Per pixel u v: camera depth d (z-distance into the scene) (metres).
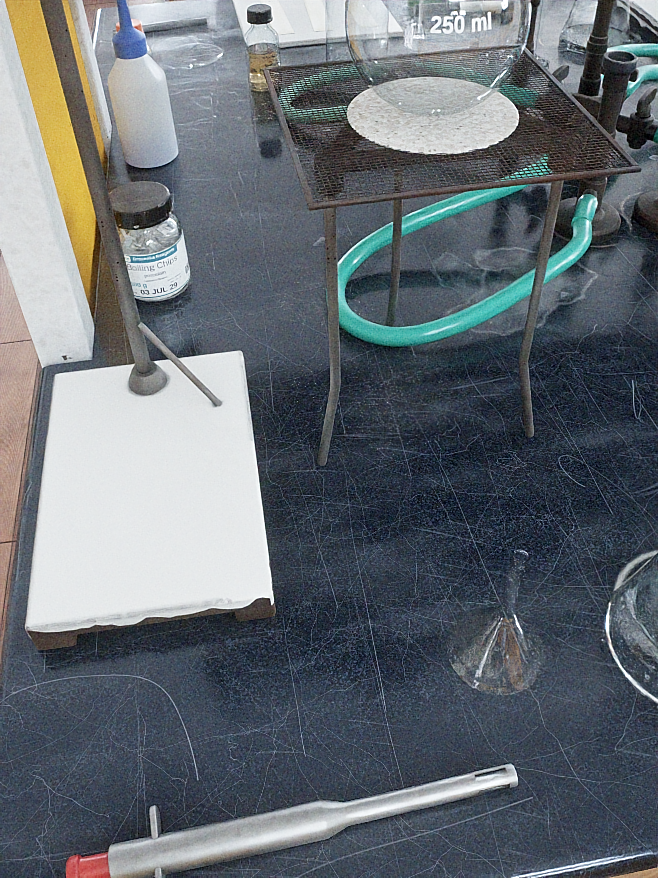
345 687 0.404
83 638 0.426
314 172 0.367
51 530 0.447
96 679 0.410
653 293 0.621
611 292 0.622
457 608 0.434
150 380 0.516
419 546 0.462
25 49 0.522
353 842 0.353
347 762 0.378
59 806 0.366
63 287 0.543
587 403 0.539
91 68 0.760
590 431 0.521
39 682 0.409
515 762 0.375
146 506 0.457
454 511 0.479
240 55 0.967
